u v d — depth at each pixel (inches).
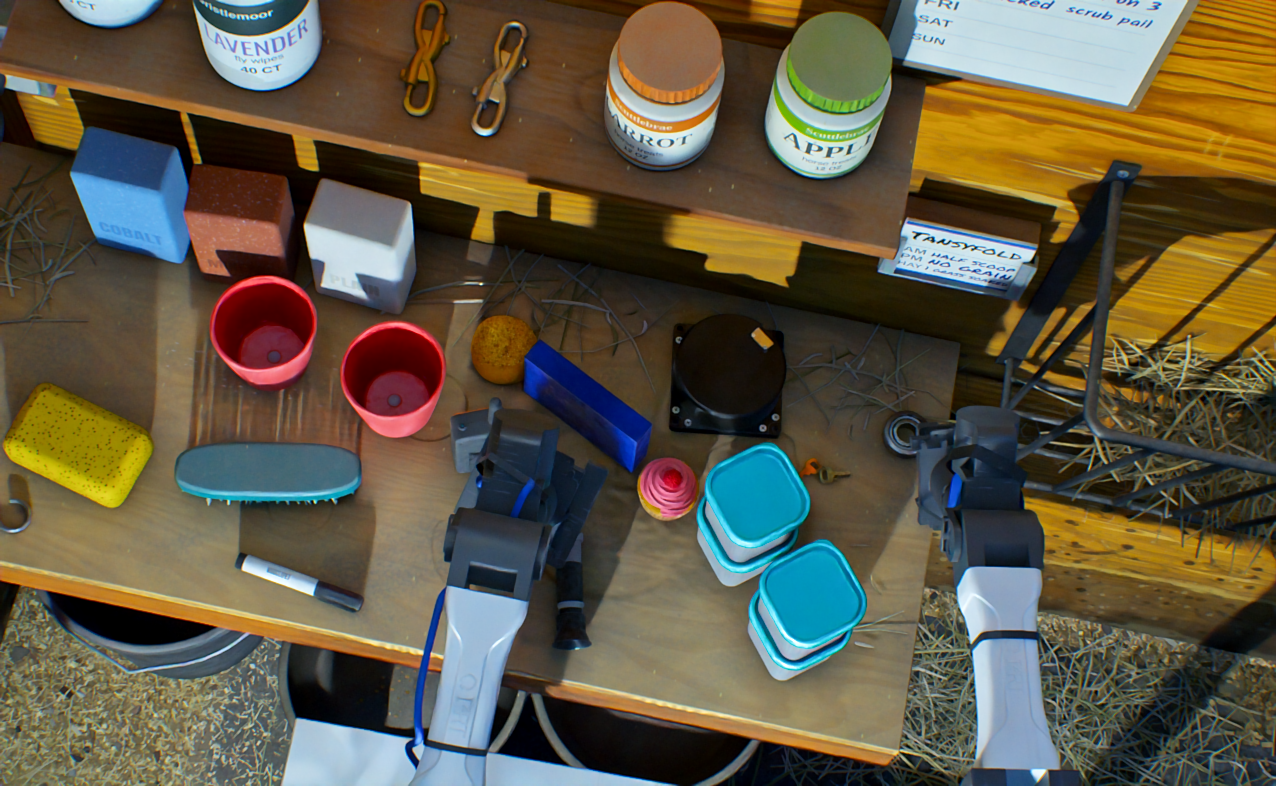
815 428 87.87
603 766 115.50
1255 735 119.29
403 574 84.43
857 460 87.47
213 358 87.23
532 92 69.90
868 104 65.51
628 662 83.74
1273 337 83.66
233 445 83.85
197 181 82.92
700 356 86.43
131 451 83.53
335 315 88.28
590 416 84.21
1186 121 70.42
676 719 85.54
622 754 116.27
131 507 84.69
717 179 69.18
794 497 79.59
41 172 89.76
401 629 83.61
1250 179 73.01
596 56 70.55
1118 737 118.79
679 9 65.64
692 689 83.51
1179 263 79.58
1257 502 87.58
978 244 77.50
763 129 69.97
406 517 85.30
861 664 84.34
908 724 118.12
